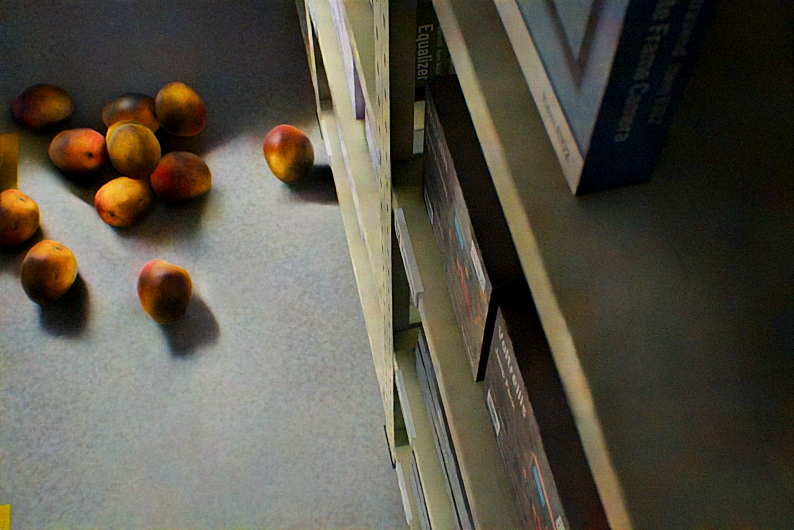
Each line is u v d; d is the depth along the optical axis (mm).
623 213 483
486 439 877
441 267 985
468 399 900
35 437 1879
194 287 2078
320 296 2066
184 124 2249
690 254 469
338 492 1816
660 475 404
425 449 1322
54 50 2494
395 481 1829
